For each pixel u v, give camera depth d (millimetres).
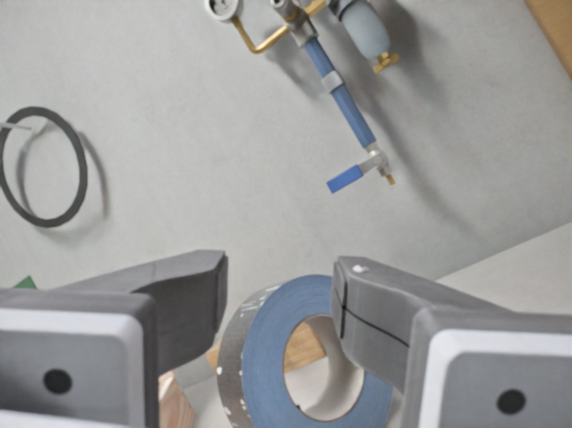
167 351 87
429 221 578
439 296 80
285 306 302
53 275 852
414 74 552
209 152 678
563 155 510
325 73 524
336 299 106
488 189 546
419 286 87
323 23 581
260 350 281
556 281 383
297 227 648
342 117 595
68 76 750
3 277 906
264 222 666
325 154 612
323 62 522
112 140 741
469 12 518
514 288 416
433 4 530
